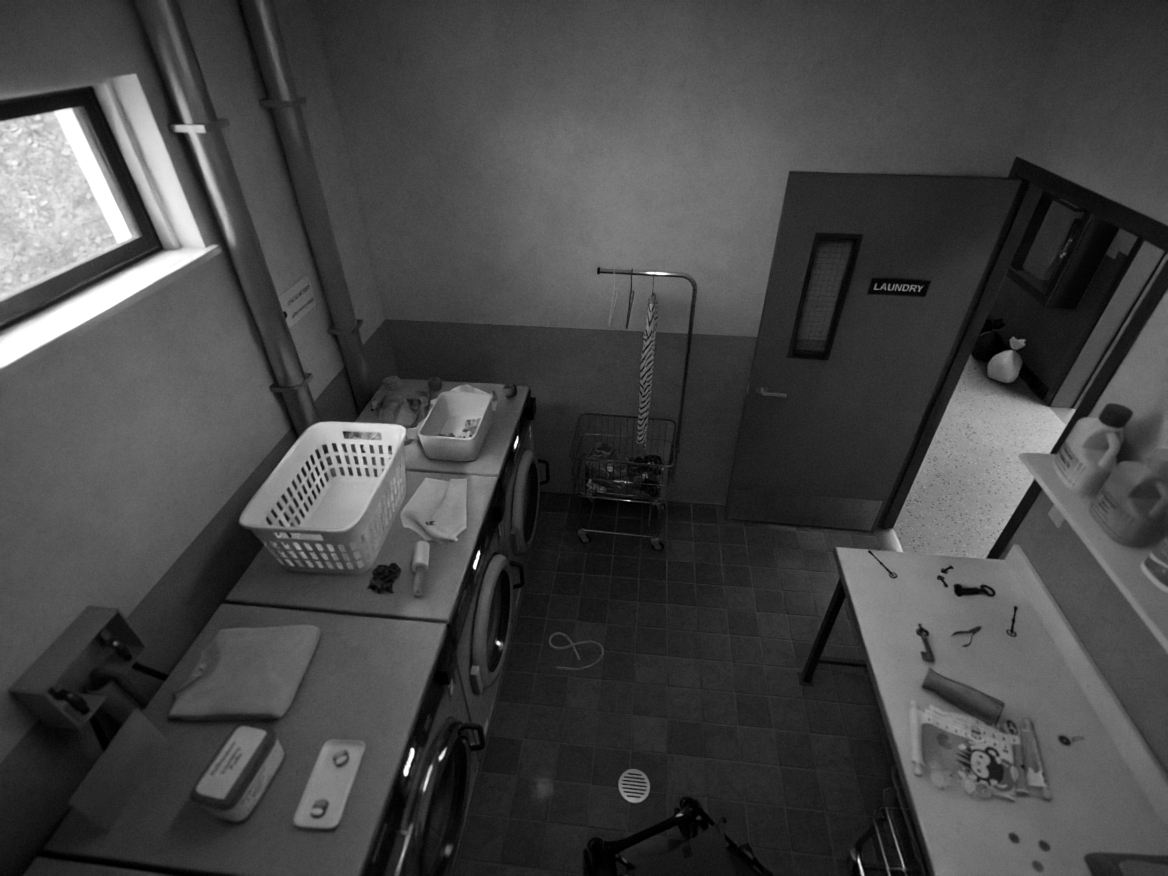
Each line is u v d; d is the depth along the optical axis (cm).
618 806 237.4
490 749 255.5
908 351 284.2
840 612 312.0
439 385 284.7
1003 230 251.8
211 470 197.6
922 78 231.7
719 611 312.5
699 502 379.1
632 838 212.1
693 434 347.2
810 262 264.3
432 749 173.2
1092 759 169.1
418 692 163.4
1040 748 171.6
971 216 245.0
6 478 133.4
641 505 377.6
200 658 171.5
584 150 260.4
